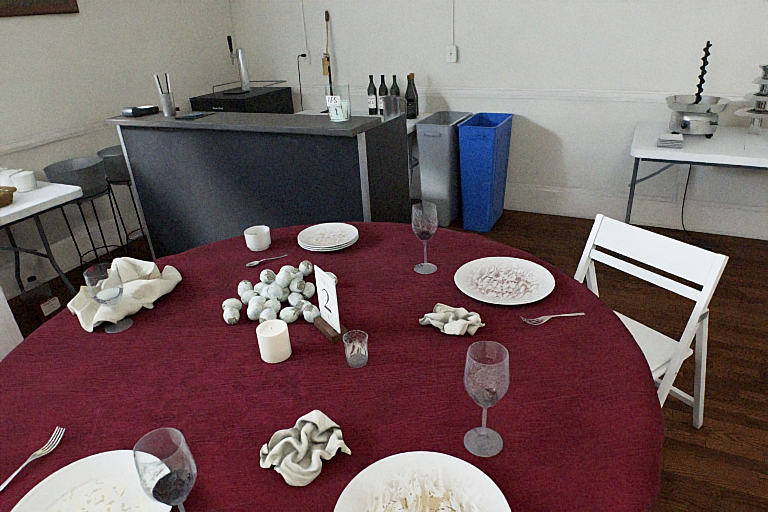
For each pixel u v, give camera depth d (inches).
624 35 124.33
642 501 30.07
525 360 43.47
